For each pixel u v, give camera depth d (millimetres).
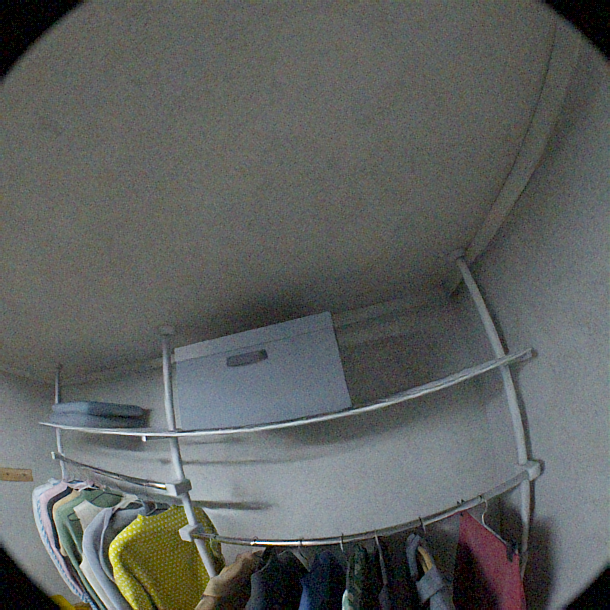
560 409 317
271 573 346
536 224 331
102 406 637
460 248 602
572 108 108
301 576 433
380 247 550
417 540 399
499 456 578
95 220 270
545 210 291
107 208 263
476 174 349
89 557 185
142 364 976
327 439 761
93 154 175
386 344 848
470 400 713
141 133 187
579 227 219
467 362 764
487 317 538
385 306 882
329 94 208
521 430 410
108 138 169
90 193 224
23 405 673
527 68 111
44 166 137
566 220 245
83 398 996
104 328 602
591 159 131
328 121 246
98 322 558
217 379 519
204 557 400
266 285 611
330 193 372
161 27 73
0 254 181
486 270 573
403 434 721
